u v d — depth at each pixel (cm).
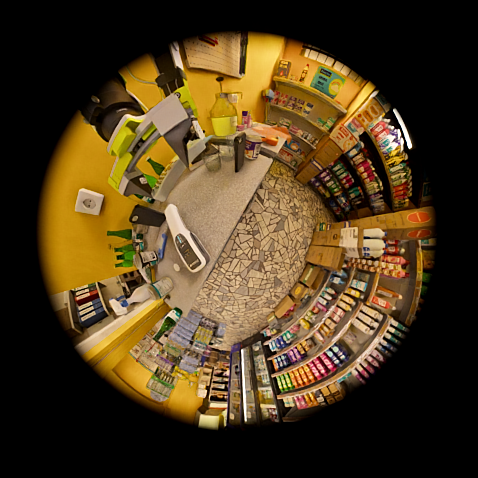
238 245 106.2
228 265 104.0
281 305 87.0
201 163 24.5
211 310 96.0
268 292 99.8
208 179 24.7
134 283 52.6
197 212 23.7
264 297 99.0
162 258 22.4
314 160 50.8
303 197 112.3
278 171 116.3
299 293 75.1
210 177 24.7
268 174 115.0
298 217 109.1
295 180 115.3
